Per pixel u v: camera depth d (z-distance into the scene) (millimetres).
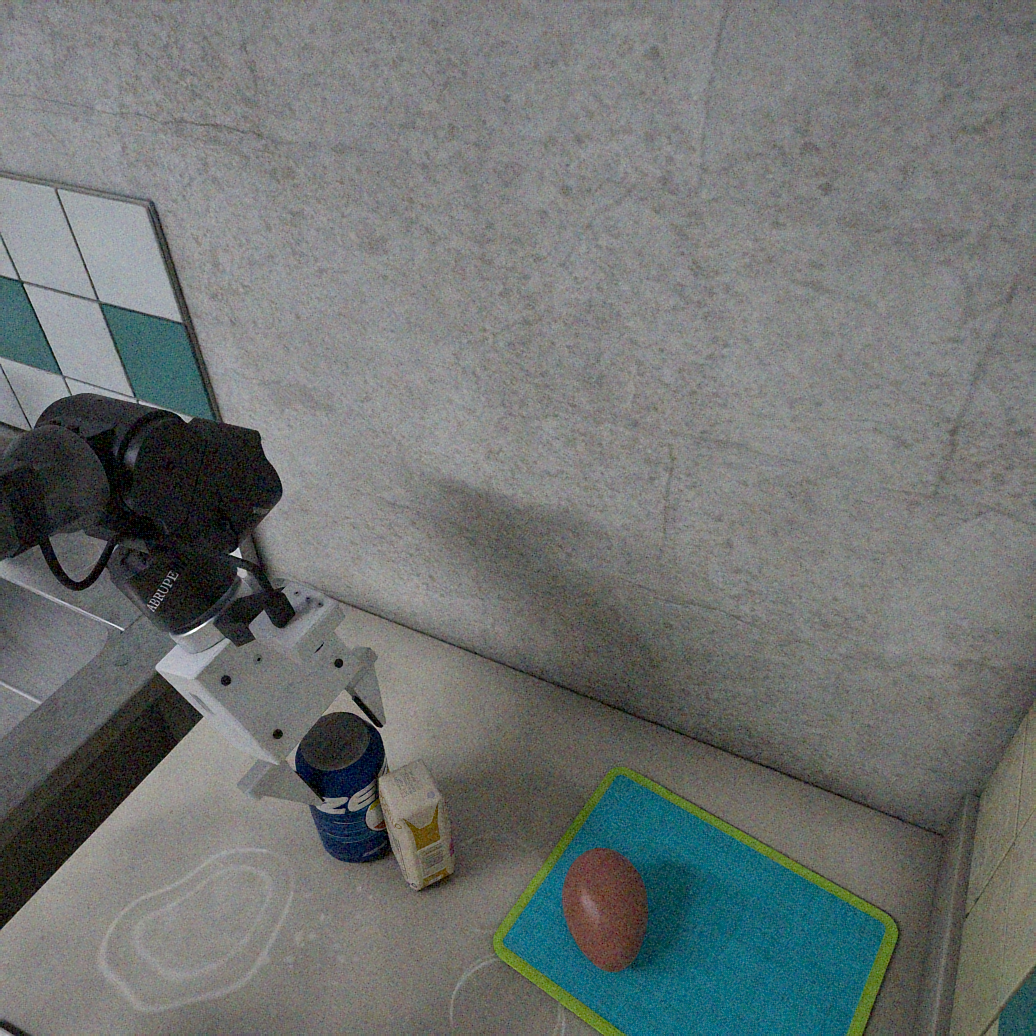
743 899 636
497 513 697
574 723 762
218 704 526
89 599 903
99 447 447
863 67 398
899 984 593
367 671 624
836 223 443
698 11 416
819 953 606
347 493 777
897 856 660
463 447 670
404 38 494
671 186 471
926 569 540
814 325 480
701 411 548
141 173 658
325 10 507
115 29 588
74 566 942
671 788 710
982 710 585
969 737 605
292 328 681
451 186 536
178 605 517
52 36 618
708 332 513
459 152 520
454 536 741
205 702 542
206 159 618
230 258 667
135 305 746
